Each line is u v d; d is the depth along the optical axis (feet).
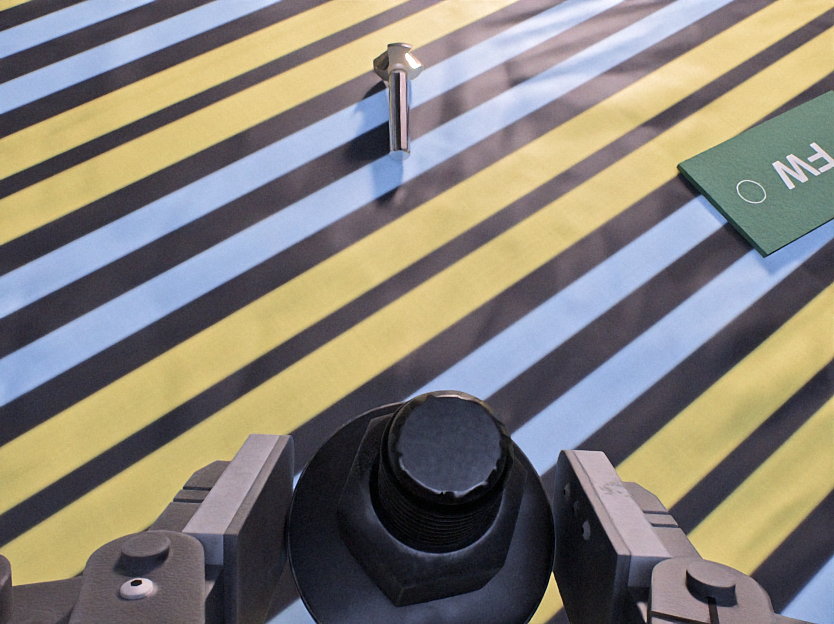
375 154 1.070
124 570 0.239
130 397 0.849
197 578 0.237
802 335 0.964
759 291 0.996
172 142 1.052
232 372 0.875
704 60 1.234
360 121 1.102
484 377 0.897
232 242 0.971
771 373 0.931
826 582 0.800
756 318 0.972
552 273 0.985
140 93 1.097
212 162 1.039
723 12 1.306
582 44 1.232
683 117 1.159
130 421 0.834
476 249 0.996
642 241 1.025
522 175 1.071
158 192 1.004
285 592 0.753
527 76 1.181
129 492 0.793
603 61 1.214
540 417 0.875
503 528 0.308
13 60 1.112
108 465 0.806
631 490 0.364
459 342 0.919
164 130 1.063
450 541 0.299
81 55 1.129
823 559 0.813
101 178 1.009
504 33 1.231
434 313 0.938
